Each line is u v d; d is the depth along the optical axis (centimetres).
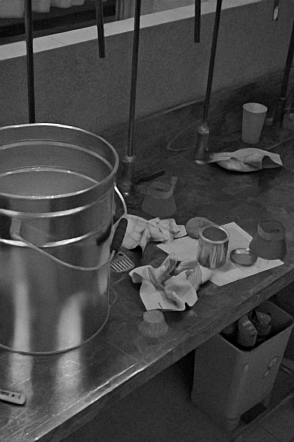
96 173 138.7
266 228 166.4
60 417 120.1
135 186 193.3
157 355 134.8
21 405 122.6
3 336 132.8
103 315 140.0
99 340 138.4
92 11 591.4
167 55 192.4
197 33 158.8
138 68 186.2
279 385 239.0
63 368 131.1
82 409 122.0
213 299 152.2
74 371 130.6
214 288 155.6
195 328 142.3
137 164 200.2
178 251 167.3
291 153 232.7
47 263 121.4
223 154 205.7
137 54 168.0
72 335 133.6
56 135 138.7
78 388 127.0
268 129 232.9
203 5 202.7
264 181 201.0
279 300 239.4
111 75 180.0
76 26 577.8
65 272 123.9
